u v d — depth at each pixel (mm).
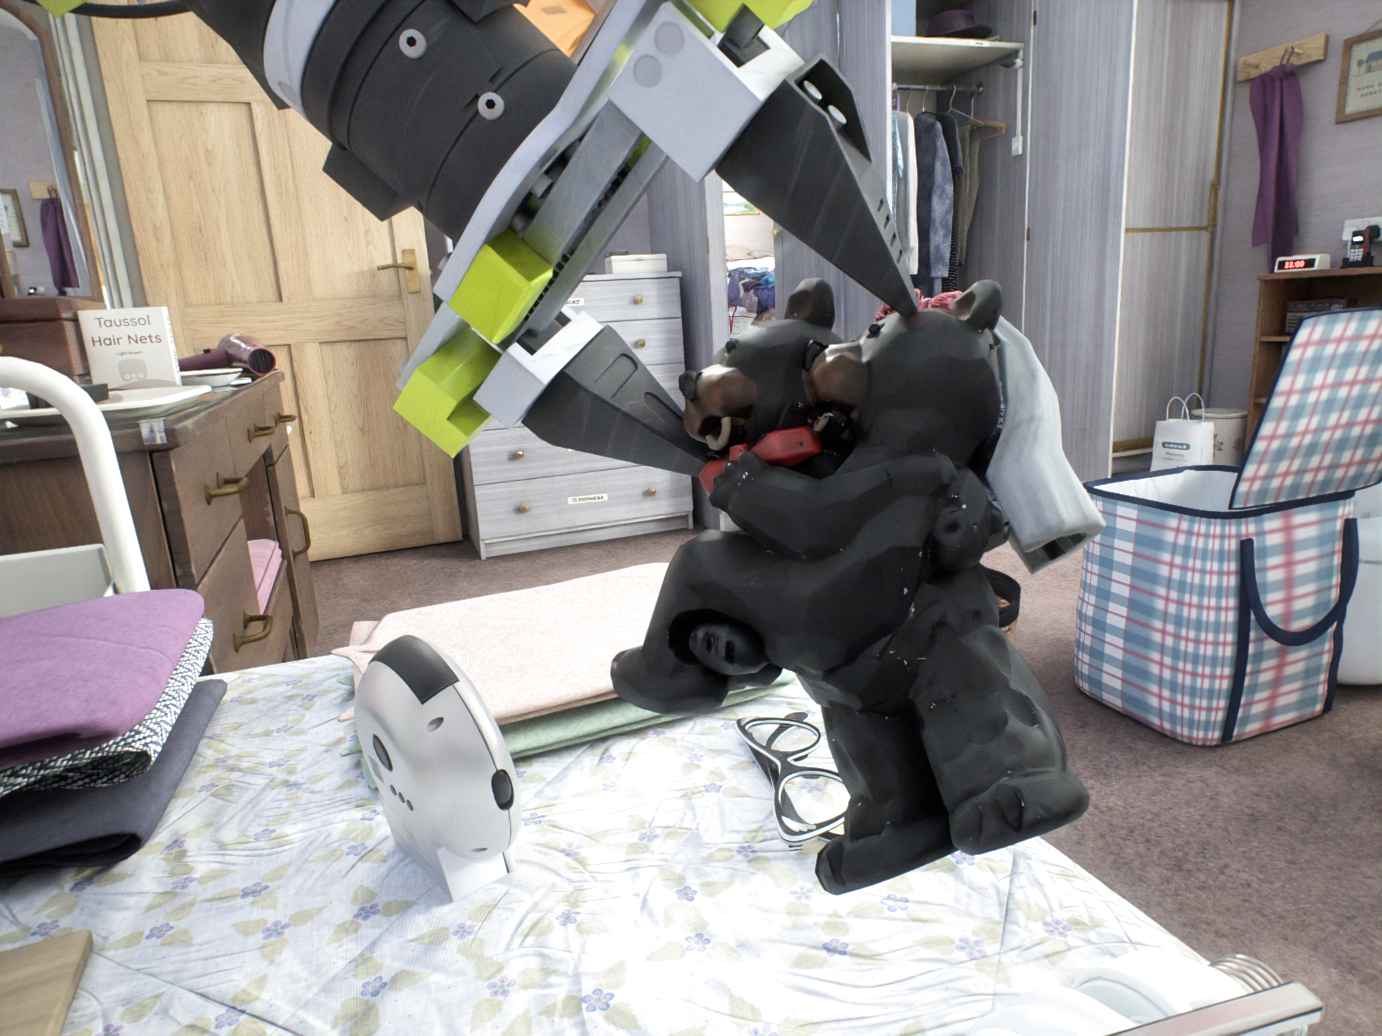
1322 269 3201
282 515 1598
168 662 484
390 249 3039
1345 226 3262
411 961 348
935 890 372
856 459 214
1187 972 256
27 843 408
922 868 387
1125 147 2958
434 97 195
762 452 225
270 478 1579
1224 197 3715
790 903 369
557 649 587
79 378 1012
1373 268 2950
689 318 3188
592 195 207
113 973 352
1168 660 1539
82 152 2710
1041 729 194
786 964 336
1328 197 3334
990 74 3453
